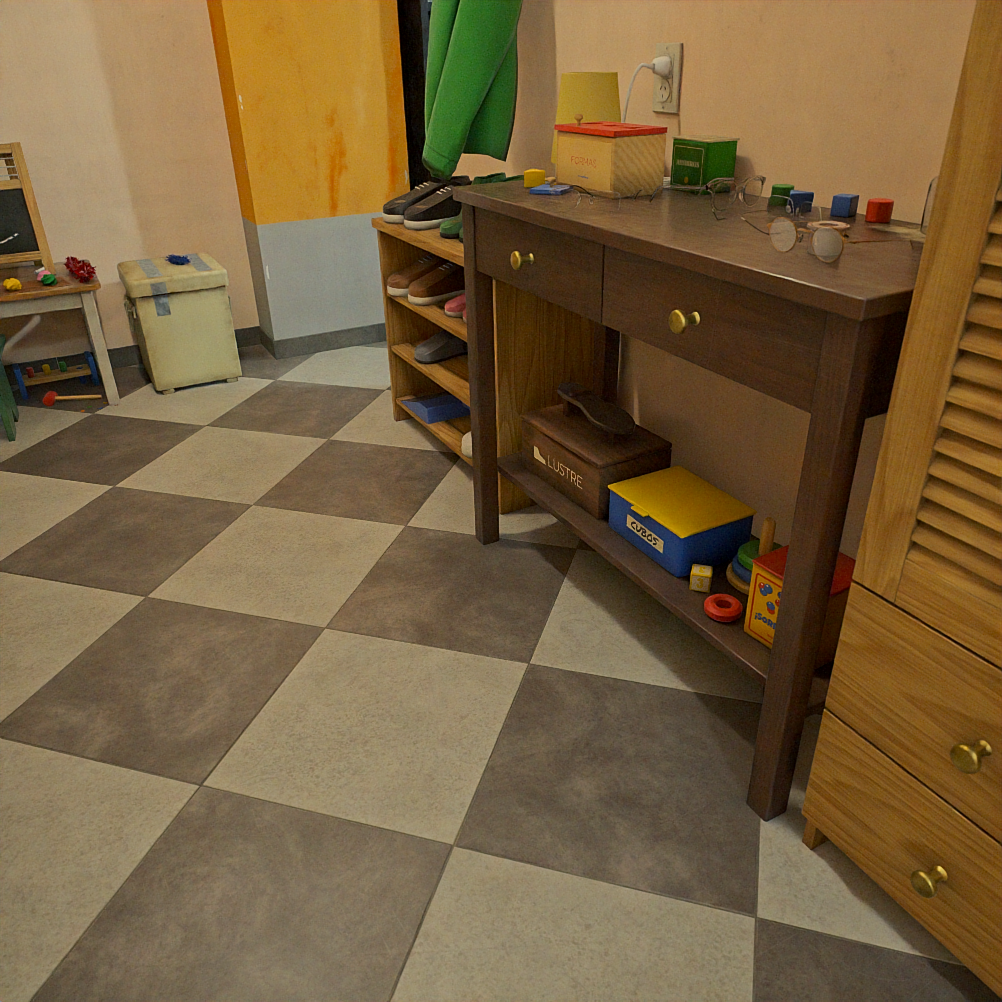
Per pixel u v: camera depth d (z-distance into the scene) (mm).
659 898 1153
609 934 1108
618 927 1116
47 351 3045
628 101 1600
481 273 1686
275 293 3124
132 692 1549
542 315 1926
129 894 1175
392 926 1124
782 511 1630
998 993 953
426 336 2585
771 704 1180
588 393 1787
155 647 1666
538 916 1133
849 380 926
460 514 2120
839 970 1059
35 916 1148
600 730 1439
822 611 1094
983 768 896
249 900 1163
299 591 1830
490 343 1764
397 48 2974
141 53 2809
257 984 1058
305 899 1163
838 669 1051
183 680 1576
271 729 1457
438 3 1886
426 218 2193
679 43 1555
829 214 1294
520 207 1430
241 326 3341
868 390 949
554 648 1638
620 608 1751
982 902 941
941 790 954
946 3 1118
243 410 2770
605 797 1310
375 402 2810
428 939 1107
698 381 1756
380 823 1275
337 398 2850
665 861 1205
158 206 3023
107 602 1807
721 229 1205
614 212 1347
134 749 1421
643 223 1258
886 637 970
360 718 1477
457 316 2185
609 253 1267
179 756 1405
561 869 1197
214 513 2150
